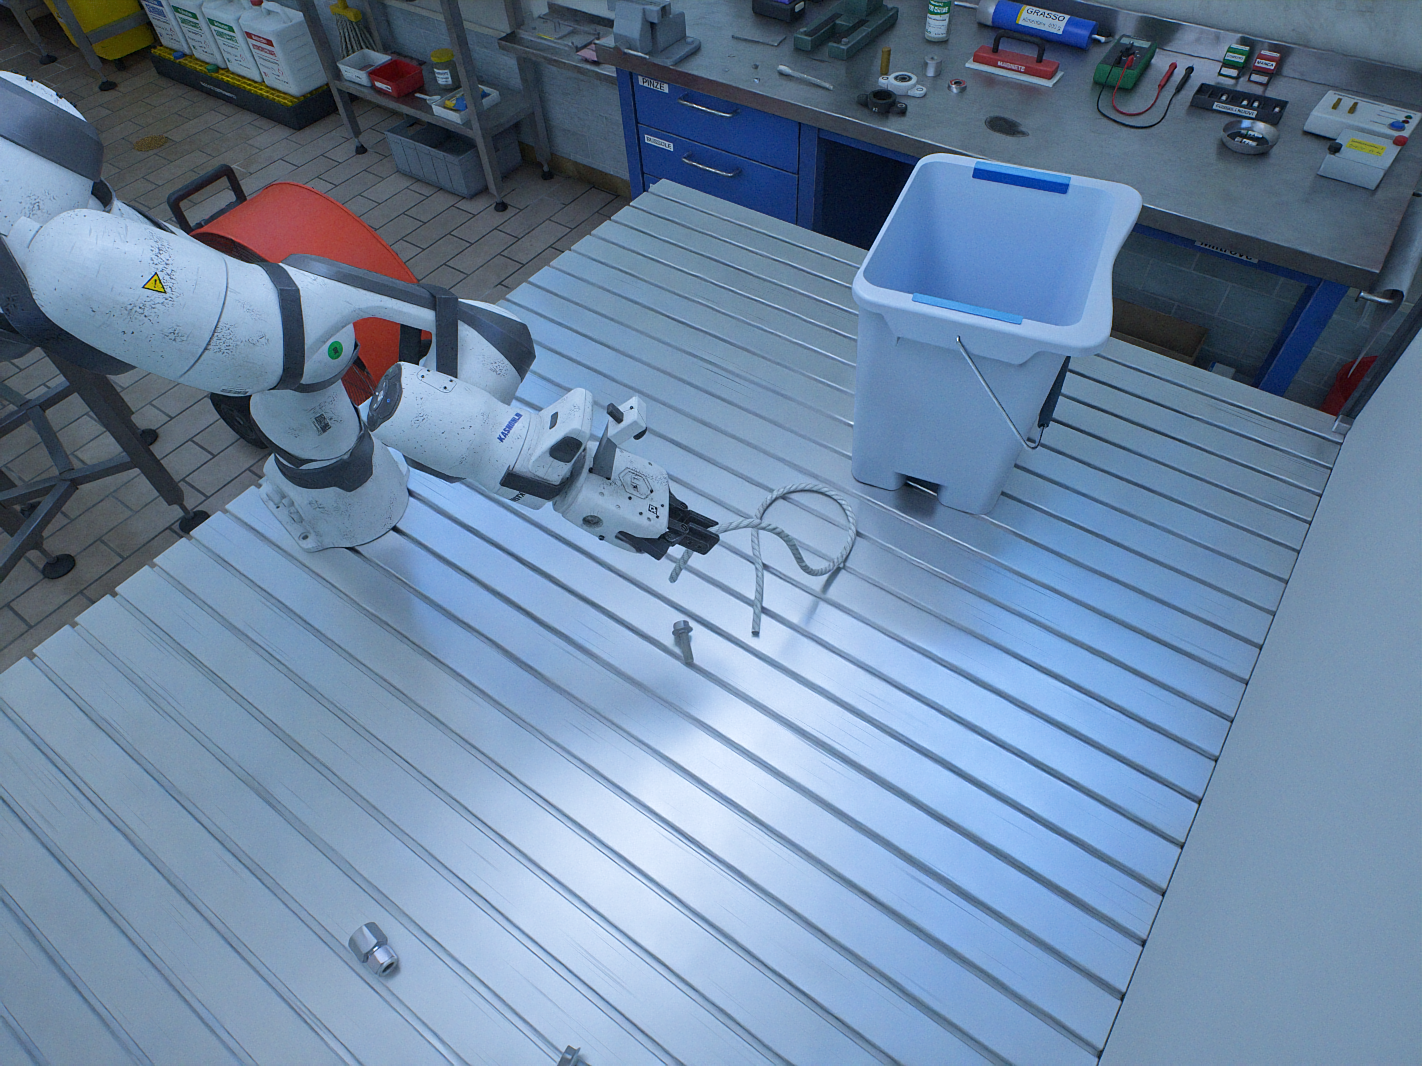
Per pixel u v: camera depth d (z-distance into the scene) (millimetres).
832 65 1993
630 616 1127
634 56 2059
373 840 961
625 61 2090
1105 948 865
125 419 2133
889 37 2070
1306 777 659
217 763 1025
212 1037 848
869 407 1128
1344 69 1811
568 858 940
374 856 950
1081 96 1859
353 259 1993
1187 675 1044
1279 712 831
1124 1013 809
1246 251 1556
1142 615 1097
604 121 3155
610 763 1005
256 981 878
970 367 1012
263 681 1090
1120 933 874
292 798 995
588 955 880
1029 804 956
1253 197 1604
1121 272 2397
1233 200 1600
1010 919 886
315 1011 859
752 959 883
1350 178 1612
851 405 1349
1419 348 1082
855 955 875
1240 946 609
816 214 2126
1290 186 1621
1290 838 624
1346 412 1266
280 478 1182
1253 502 1201
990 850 939
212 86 3944
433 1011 854
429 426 795
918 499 1228
